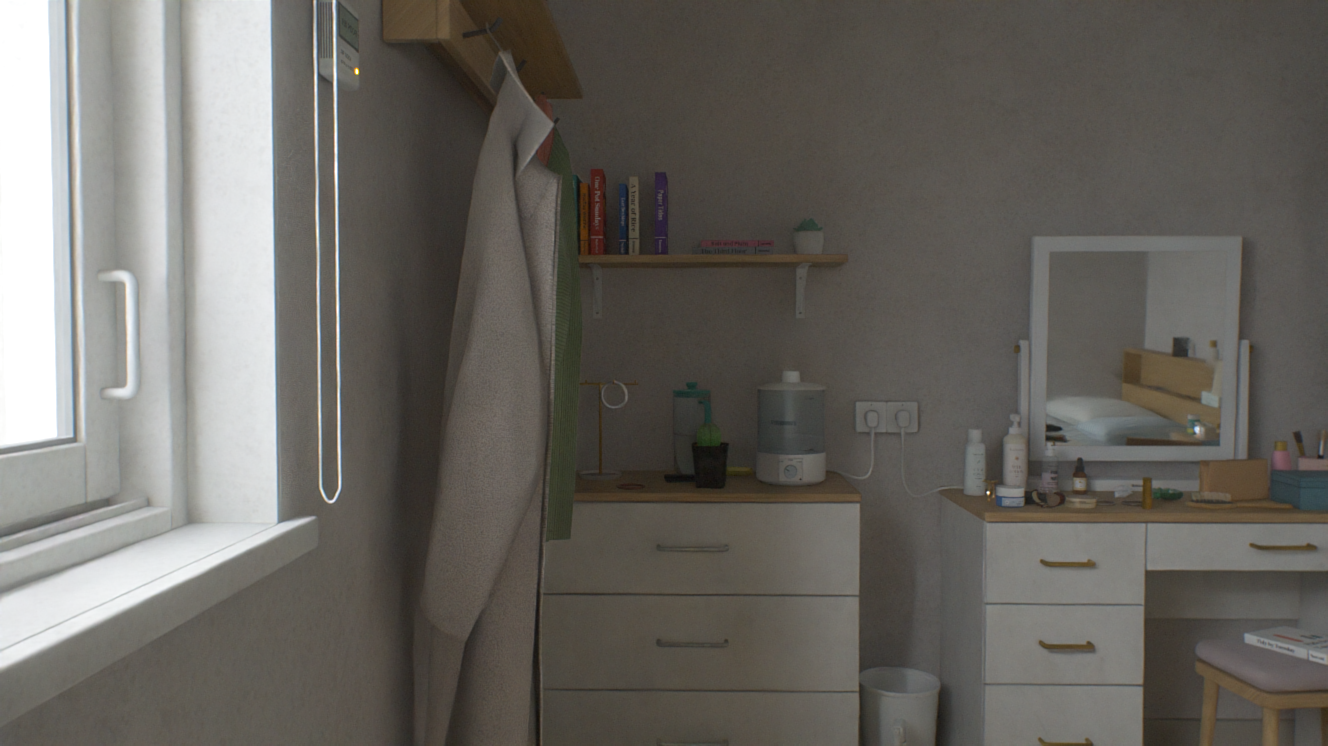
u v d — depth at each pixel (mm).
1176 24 2799
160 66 986
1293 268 2813
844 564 2439
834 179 2837
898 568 2867
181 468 1018
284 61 1048
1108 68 2808
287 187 1056
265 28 1014
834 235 2842
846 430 2858
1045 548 2413
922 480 2857
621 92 2844
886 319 2846
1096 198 2820
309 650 1117
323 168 1161
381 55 1383
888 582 2869
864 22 2821
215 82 1017
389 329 1420
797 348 2855
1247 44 2796
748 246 2681
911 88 2823
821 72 2828
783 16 2826
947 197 2830
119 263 993
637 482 2620
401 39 1381
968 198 2829
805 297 2849
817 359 2854
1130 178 2816
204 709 873
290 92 1064
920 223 2835
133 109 988
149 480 999
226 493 1030
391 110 1430
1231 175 2809
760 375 2860
